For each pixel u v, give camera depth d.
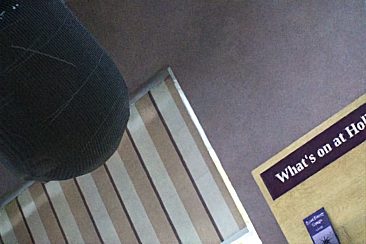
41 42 0.112
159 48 3.452
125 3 3.574
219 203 3.263
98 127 0.117
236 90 3.227
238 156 3.198
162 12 3.459
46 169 0.118
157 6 3.476
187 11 3.389
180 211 3.362
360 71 2.948
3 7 0.110
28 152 0.116
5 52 0.109
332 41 3.018
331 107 2.999
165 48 3.435
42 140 0.115
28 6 0.112
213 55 3.300
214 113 3.275
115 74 0.122
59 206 3.734
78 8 3.723
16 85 0.111
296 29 3.104
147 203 3.459
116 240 3.532
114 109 0.119
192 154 3.355
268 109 3.142
